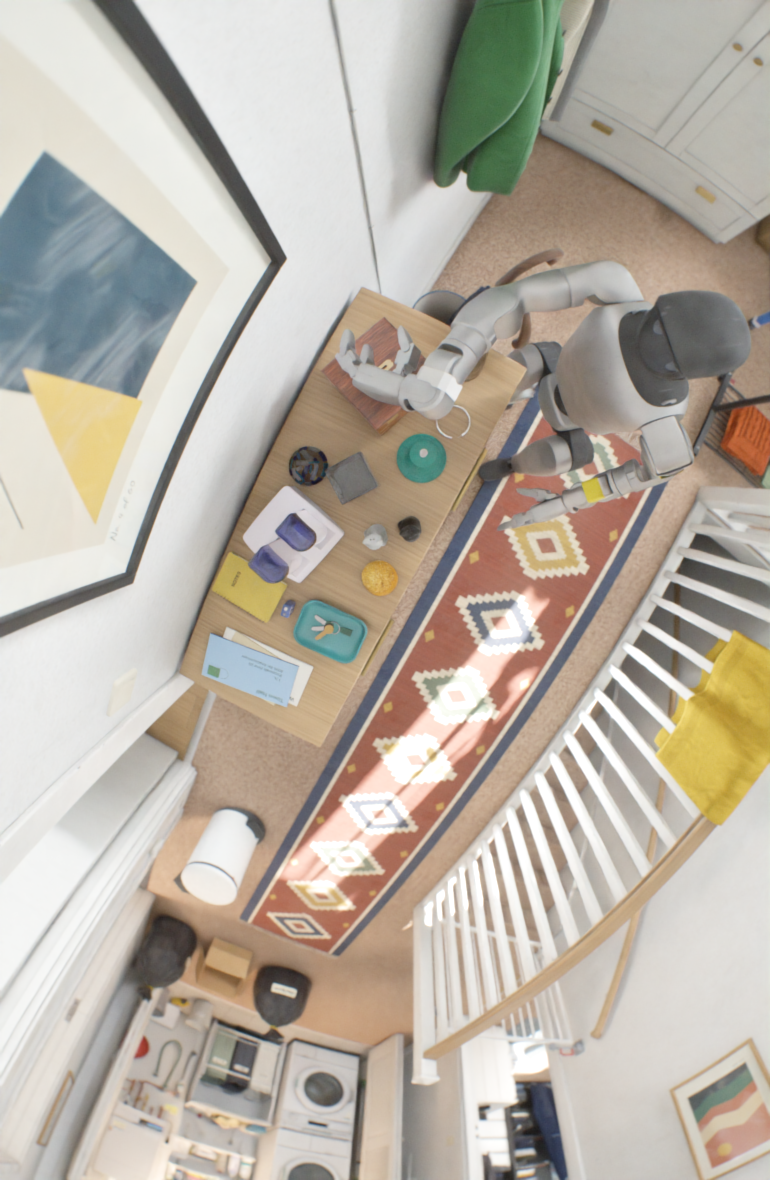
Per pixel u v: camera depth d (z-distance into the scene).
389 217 0.747
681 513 1.716
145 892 2.291
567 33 0.338
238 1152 1.773
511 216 1.425
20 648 0.412
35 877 1.044
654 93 0.744
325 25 0.199
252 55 0.187
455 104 0.474
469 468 0.936
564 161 1.327
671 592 3.105
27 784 0.512
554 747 1.953
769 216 1.223
